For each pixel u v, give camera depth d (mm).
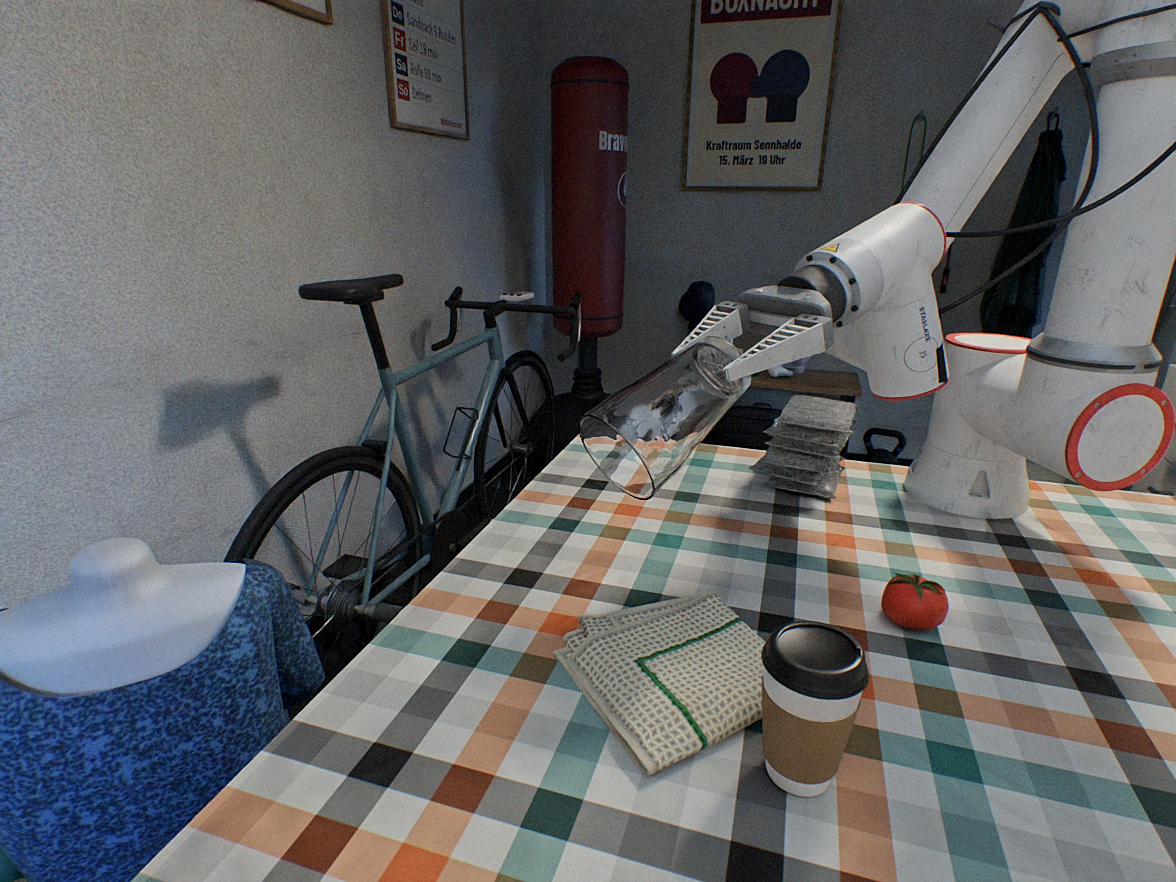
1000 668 573
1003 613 650
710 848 412
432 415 2430
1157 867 403
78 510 1234
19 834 550
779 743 435
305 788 451
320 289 1252
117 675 561
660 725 482
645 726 483
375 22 1889
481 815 433
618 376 3399
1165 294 1583
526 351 2230
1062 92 2506
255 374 1606
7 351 1095
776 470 910
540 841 415
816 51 2686
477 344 1871
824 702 406
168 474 1408
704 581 700
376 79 1920
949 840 418
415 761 473
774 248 2983
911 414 3031
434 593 675
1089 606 663
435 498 2518
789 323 580
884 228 644
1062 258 690
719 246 3051
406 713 517
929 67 2604
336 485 1946
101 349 1243
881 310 672
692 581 700
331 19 1693
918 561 743
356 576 1541
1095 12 629
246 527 1137
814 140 2788
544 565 728
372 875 394
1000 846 415
